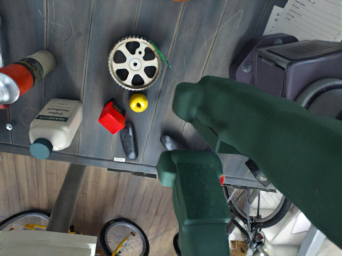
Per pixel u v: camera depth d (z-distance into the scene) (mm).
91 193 1957
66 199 774
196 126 86
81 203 2010
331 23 550
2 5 452
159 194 2068
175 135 677
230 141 64
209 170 109
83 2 461
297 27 544
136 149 641
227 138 65
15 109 568
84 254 550
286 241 1822
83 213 2086
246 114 57
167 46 535
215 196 98
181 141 691
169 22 507
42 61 453
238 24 526
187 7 494
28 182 1809
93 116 610
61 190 814
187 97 86
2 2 450
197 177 105
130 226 2156
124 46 501
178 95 90
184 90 87
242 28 533
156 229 2351
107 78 559
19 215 1885
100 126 629
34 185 1834
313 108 372
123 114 590
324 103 356
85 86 562
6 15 460
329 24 551
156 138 674
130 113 618
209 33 531
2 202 1893
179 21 511
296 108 54
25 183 1811
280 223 2092
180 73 575
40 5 454
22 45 490
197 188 99
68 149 656
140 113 622
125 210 2130
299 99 394
